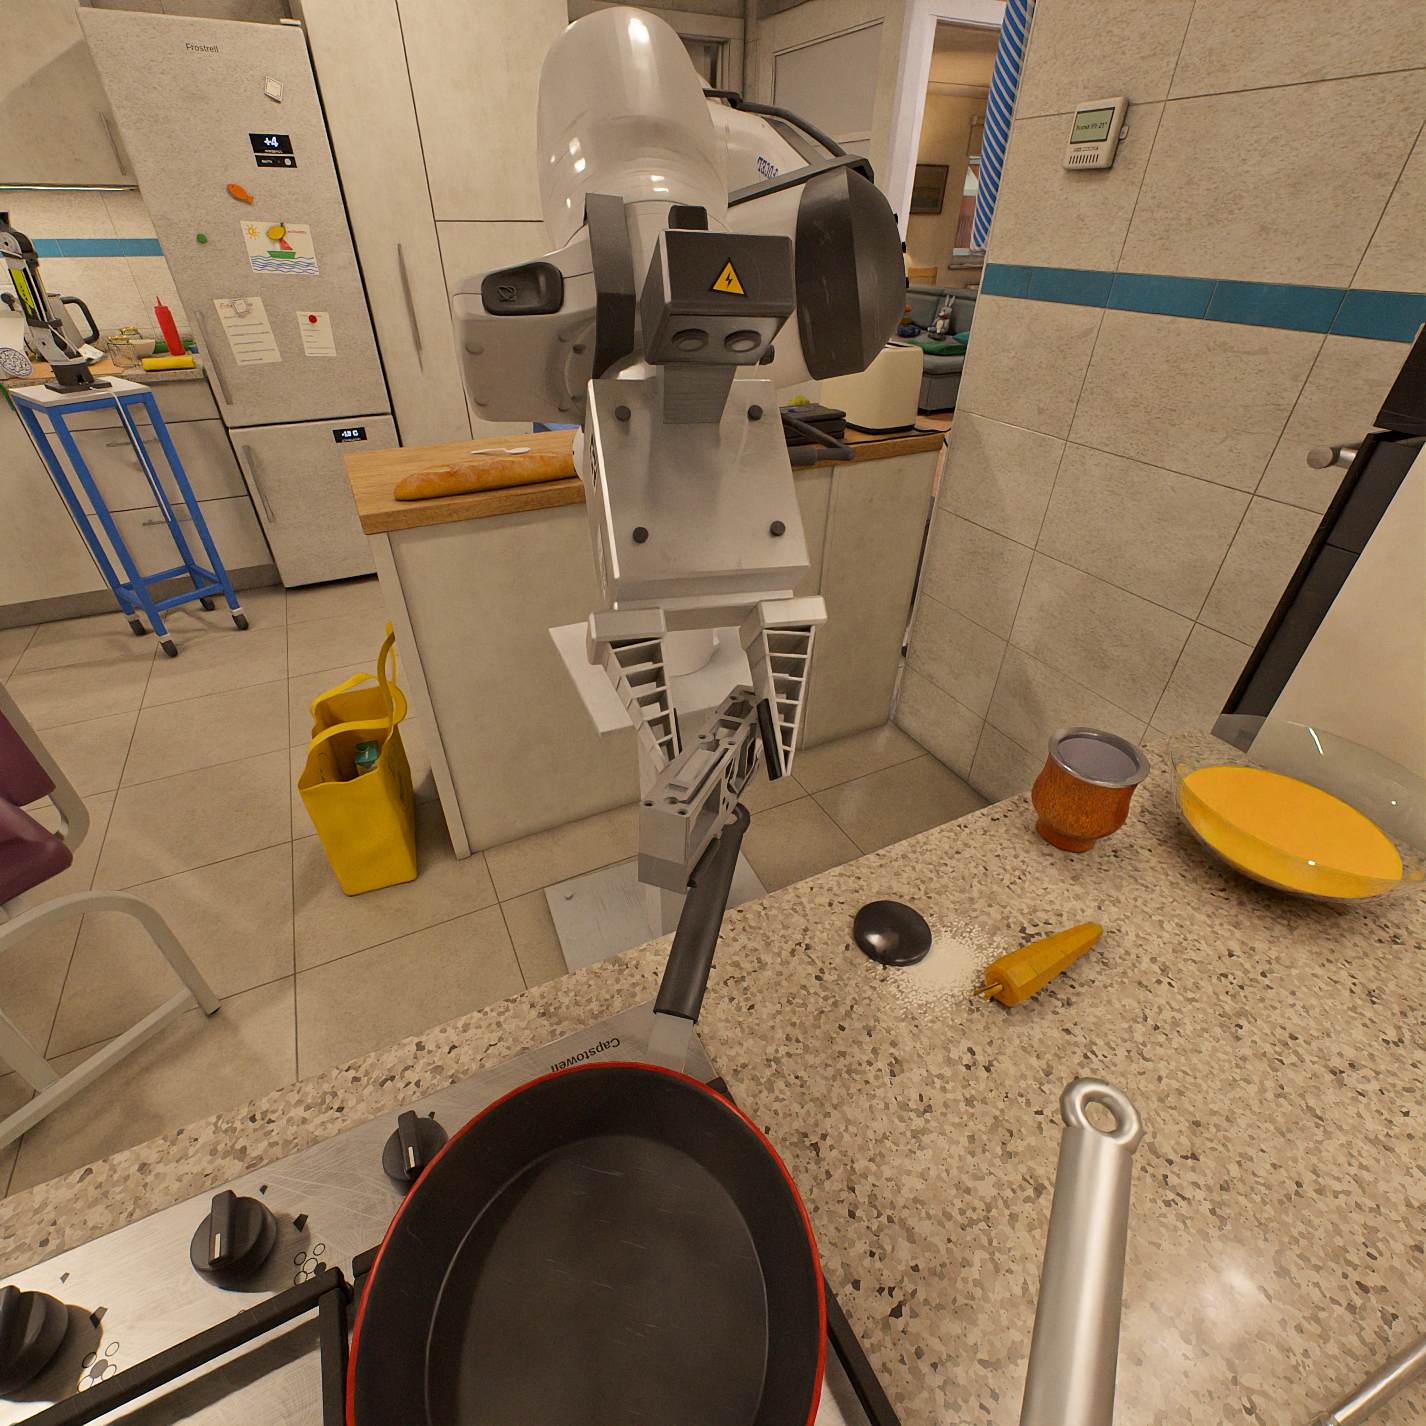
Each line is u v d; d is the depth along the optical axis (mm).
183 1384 344
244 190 2360
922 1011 513
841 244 354
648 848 238
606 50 300
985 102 7572
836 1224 405
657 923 1548
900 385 1734
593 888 1742
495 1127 369
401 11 2378
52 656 2661
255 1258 374
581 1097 387
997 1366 355
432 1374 311
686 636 1124
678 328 223
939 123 7472
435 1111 449
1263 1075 477
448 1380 310
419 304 2824
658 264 213
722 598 284
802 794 2048
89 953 1596
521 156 2723
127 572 2463
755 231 364
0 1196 1202
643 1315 328
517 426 3228
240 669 2592
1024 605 1740
